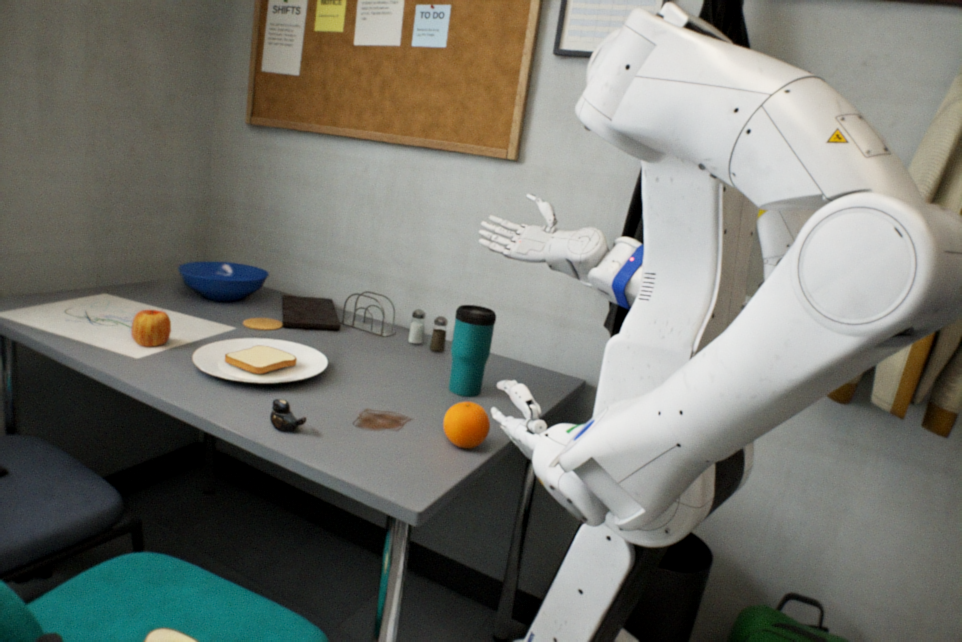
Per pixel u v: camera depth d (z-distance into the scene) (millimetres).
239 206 1926
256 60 1787
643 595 1235
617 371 737
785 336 401
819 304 378
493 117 1484
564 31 1380
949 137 990
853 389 1178
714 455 483
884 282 345
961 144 1001
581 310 1475
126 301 1526
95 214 1659
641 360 715
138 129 1711
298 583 1701
